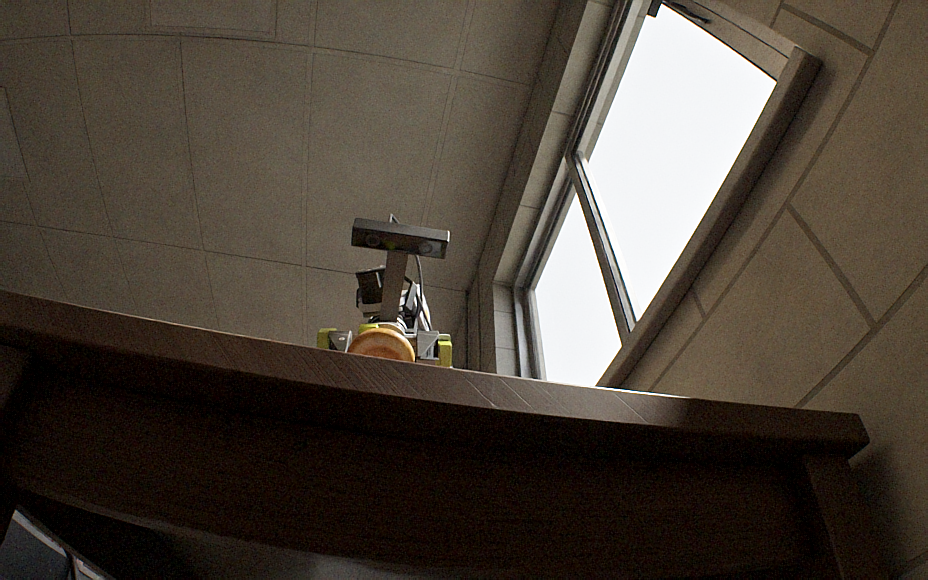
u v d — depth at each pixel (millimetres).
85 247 2560
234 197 2345
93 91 1874
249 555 525
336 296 2835
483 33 1789
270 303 2884
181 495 241
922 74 301
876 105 365
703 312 652
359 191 2331
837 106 421
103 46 1725
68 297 2872
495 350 1932
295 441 282
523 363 1867
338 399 273
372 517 261
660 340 759
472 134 2114
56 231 2459
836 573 261
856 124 394
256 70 1882
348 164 2225
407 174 2264
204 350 265
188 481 248
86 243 2538
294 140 2130
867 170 381
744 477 327
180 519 232
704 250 642
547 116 1663
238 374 261
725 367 584
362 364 284
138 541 458
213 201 2359
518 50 1835
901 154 337
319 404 278
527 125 1963
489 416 282
